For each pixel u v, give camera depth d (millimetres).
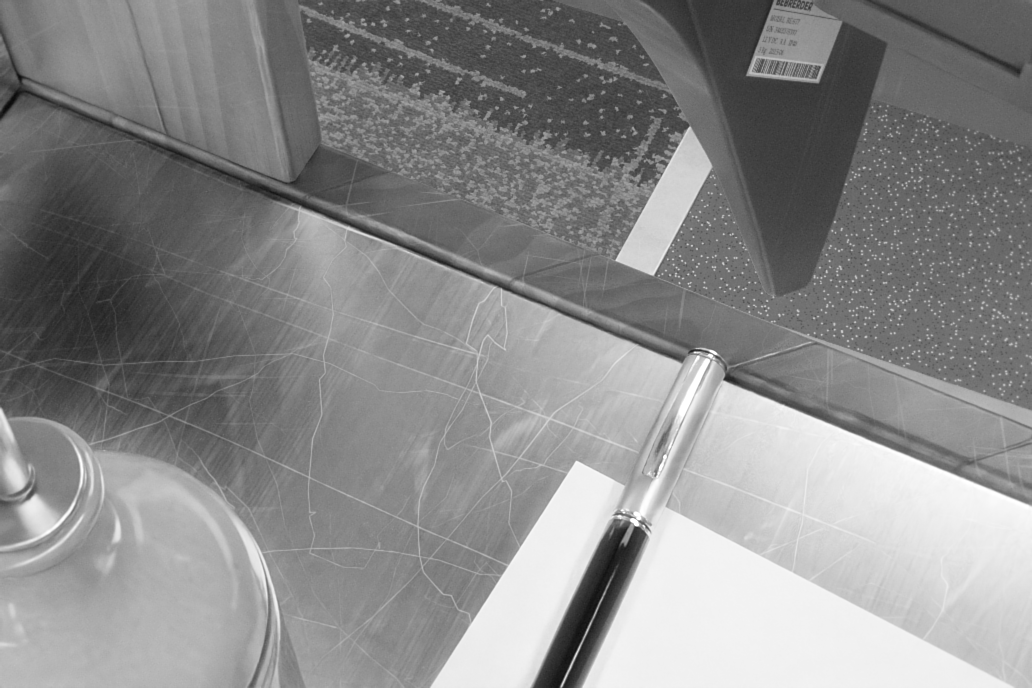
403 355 556
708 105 300
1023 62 212
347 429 544
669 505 530
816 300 1594
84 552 359
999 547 522
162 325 562
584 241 1627
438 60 1729
